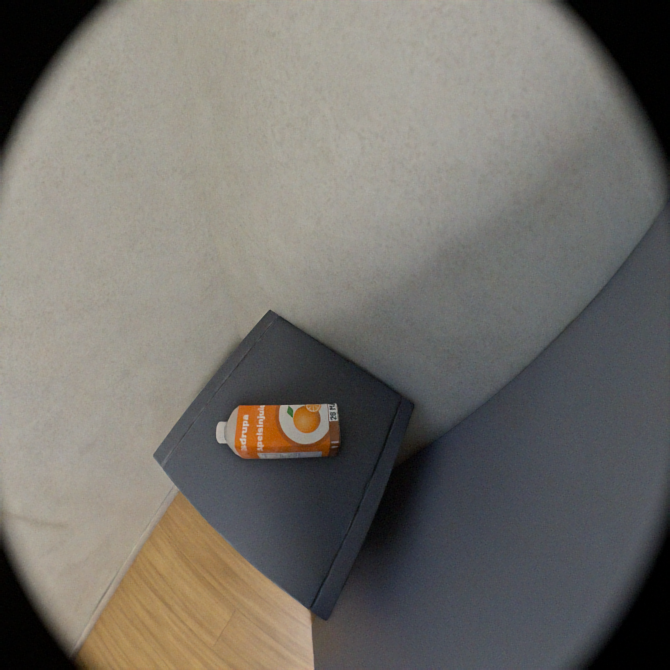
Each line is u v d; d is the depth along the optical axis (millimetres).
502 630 125
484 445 328
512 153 177
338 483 411
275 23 193
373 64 191
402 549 417
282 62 228
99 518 467
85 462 399
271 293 586
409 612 268
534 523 164
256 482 393
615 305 148
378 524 656
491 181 207
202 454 402
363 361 550
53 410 299
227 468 397
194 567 702
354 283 419
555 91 117
